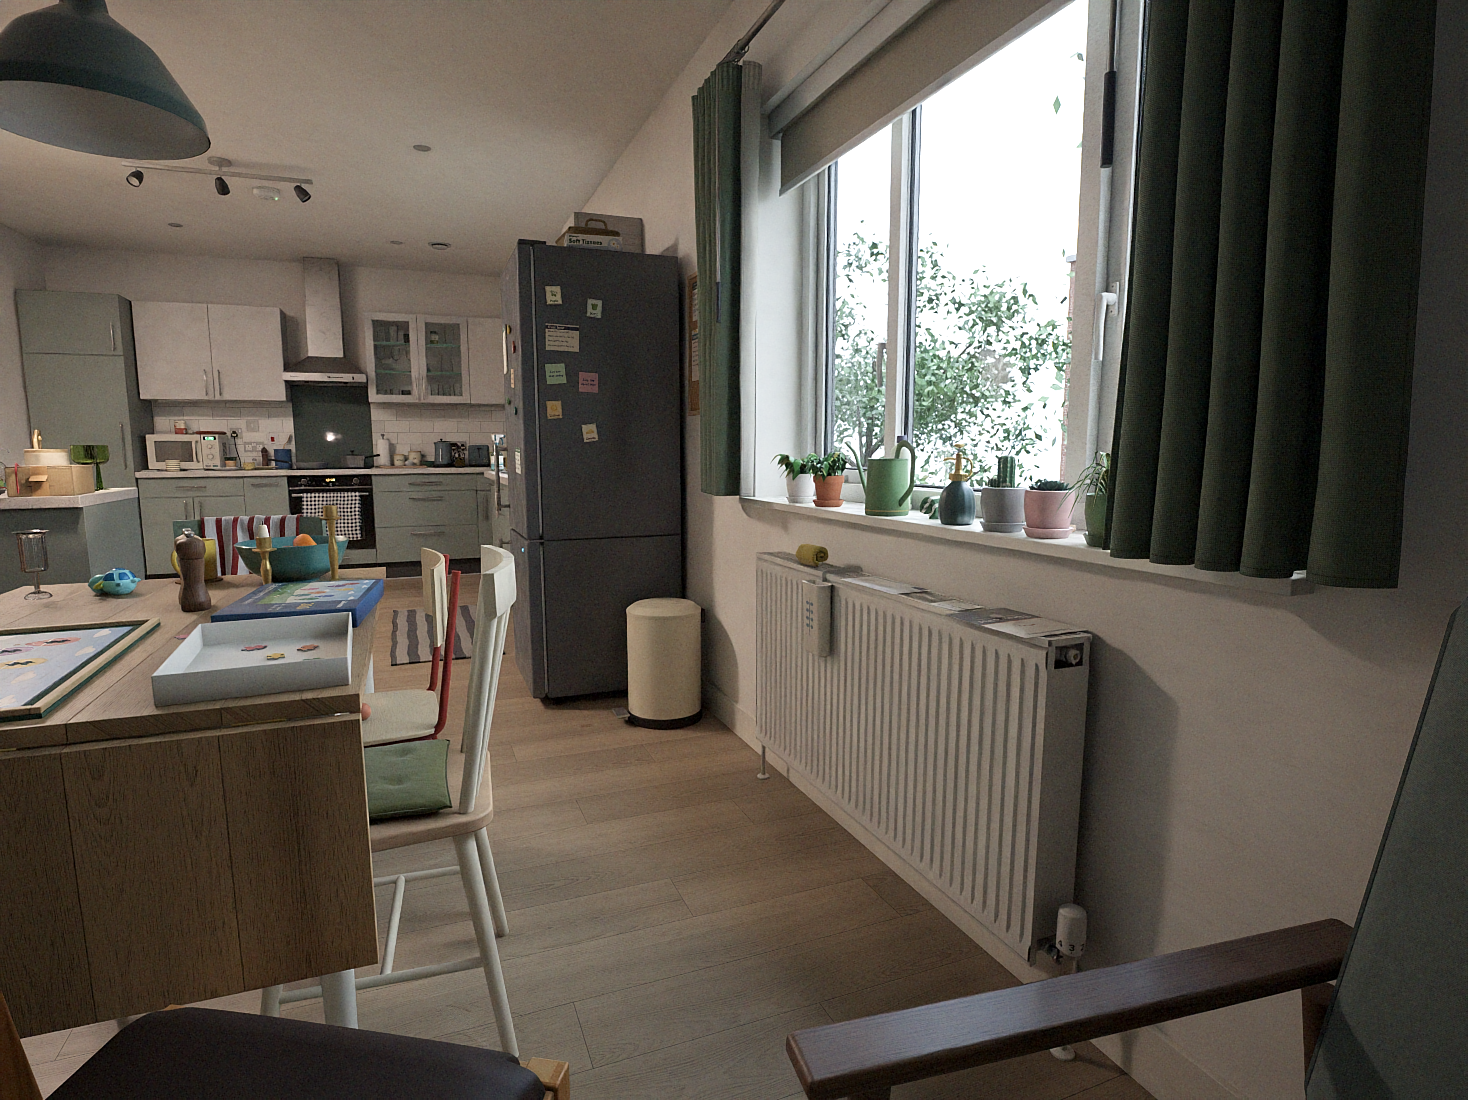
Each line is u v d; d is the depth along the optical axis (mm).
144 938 952
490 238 5704
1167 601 1241
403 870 2002
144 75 1249
